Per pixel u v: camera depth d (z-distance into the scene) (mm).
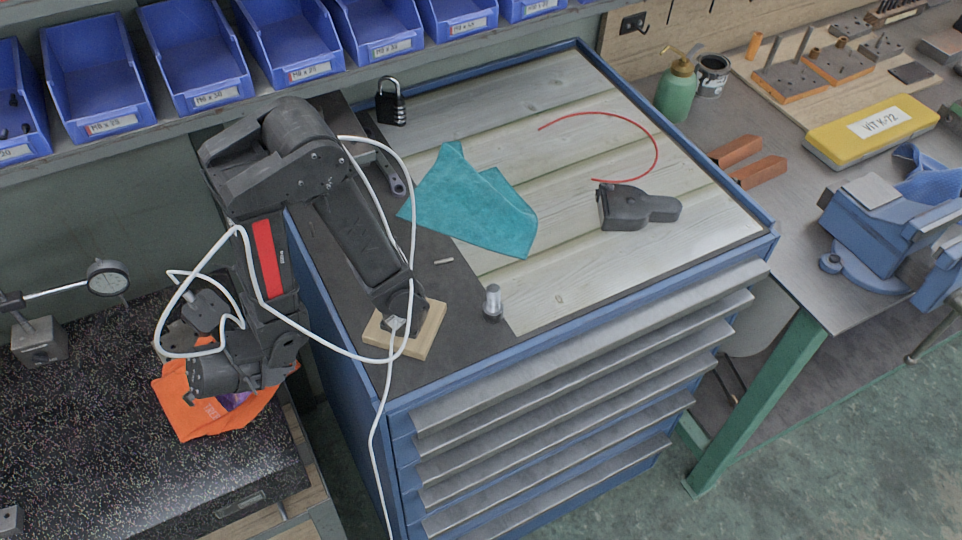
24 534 908
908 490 1861
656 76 1588
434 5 1092
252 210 623
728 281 1071
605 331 1010
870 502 1839
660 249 1073
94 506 932
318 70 964
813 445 1941
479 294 1015
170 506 934
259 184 607
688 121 1488
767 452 1926
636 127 1256
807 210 1325
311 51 1010
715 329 1232
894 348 1942
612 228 1088
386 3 1084
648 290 1029
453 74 1332
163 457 977
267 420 1015
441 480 1072
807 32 1514
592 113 1276
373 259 792
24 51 923
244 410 1024
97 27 947
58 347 1052
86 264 1258
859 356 1924
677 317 1048
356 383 990
